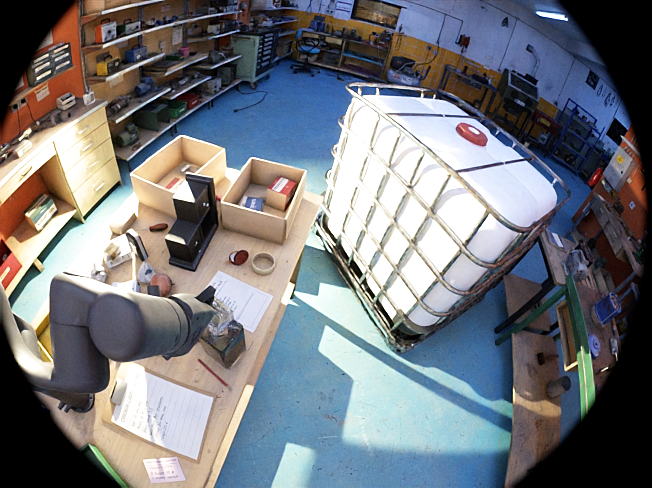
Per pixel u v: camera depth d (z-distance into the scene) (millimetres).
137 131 2474
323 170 2912
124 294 226
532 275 2392
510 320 1732
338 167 1791
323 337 1712
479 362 1690
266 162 1201
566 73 4056
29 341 366
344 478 1095
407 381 1564
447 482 1063
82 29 1424
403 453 1221
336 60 5547
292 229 1149
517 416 1190
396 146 1293
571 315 1125
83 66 1665
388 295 1612
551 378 1375
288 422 1303
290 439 1233
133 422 535
